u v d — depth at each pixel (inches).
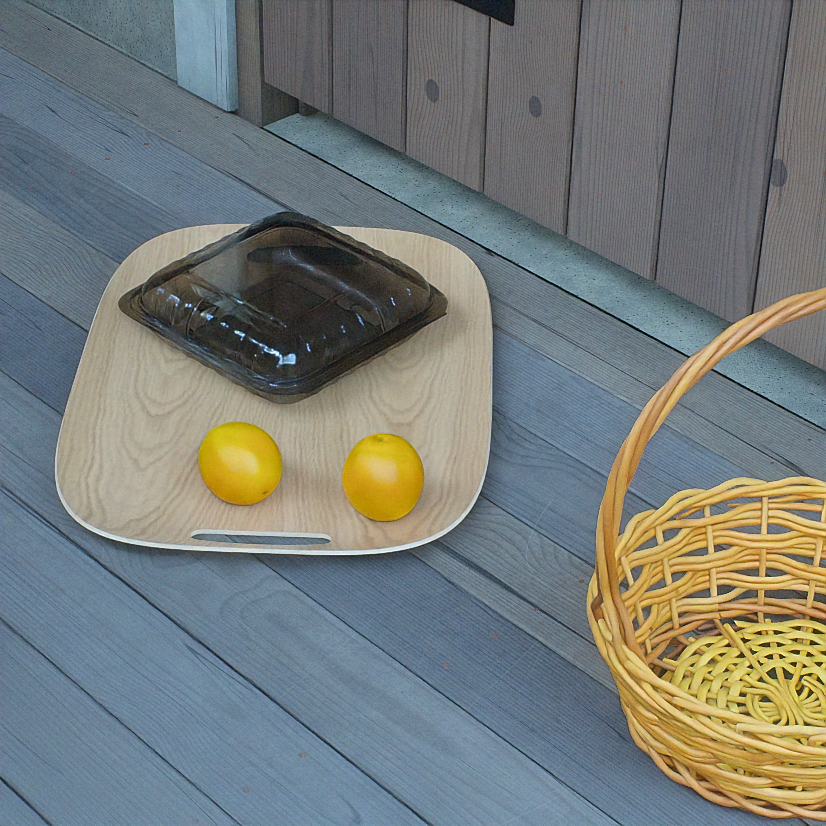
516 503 65.70
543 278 79.74
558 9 70.95
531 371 71.92
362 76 80.42
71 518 64.64
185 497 65.38
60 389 70.56
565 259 78.26
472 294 74.81
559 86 72.39
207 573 62.50
